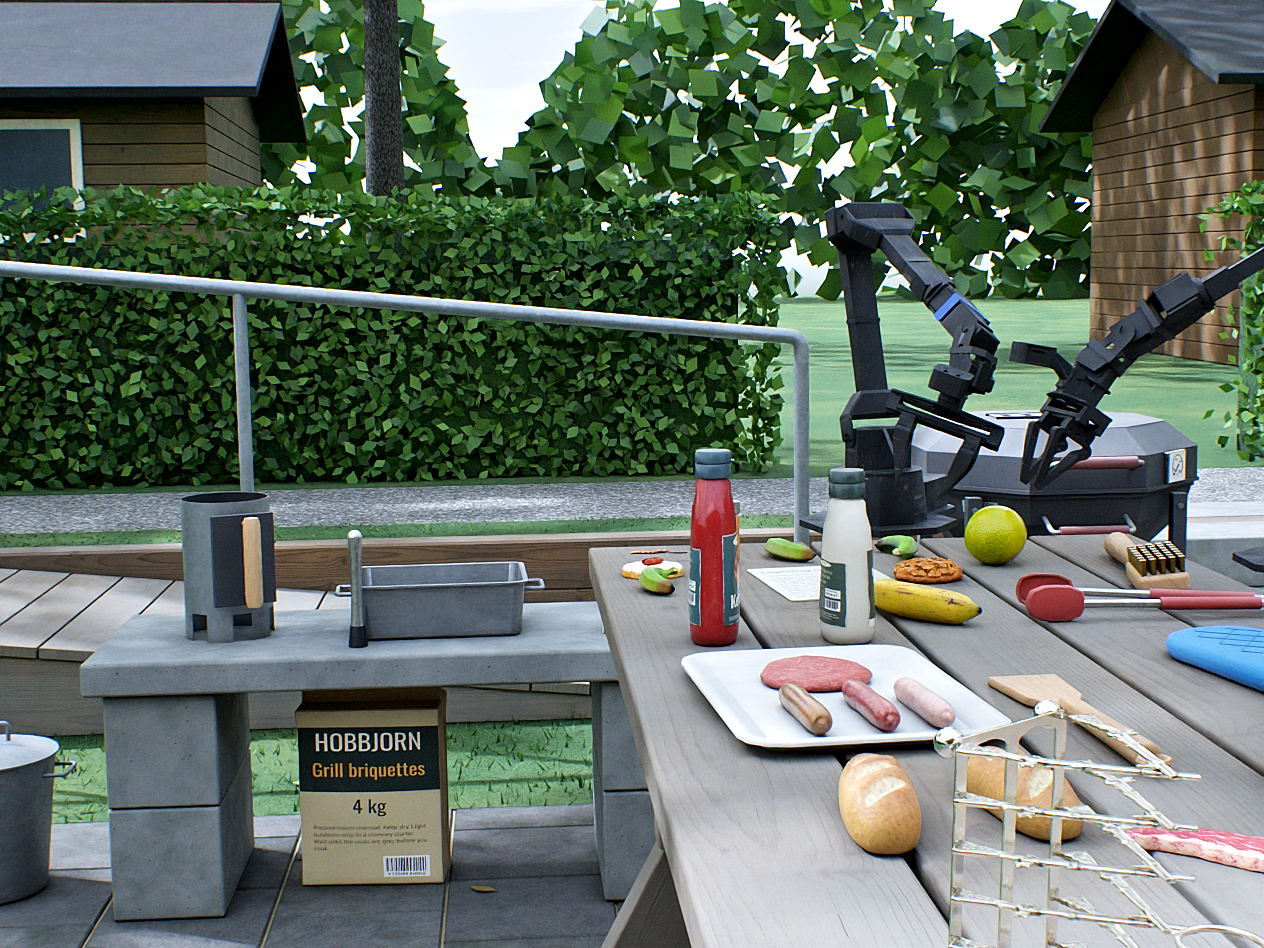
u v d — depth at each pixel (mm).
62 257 6813
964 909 1062
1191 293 2162
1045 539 2439
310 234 7301
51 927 3131
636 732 1555
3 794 3205
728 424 7033
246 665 3090
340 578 5417
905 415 2306
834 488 1783
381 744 3281
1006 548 2210
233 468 6939
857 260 2575
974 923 1039
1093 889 1092
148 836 3137
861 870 1132
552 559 5461
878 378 2562
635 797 3199
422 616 3226
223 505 3200
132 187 6807
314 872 3315
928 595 1881
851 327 2567
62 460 6840
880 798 1166
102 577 5320
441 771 3326
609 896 3217
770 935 1025
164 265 6812
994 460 3100
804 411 4468
